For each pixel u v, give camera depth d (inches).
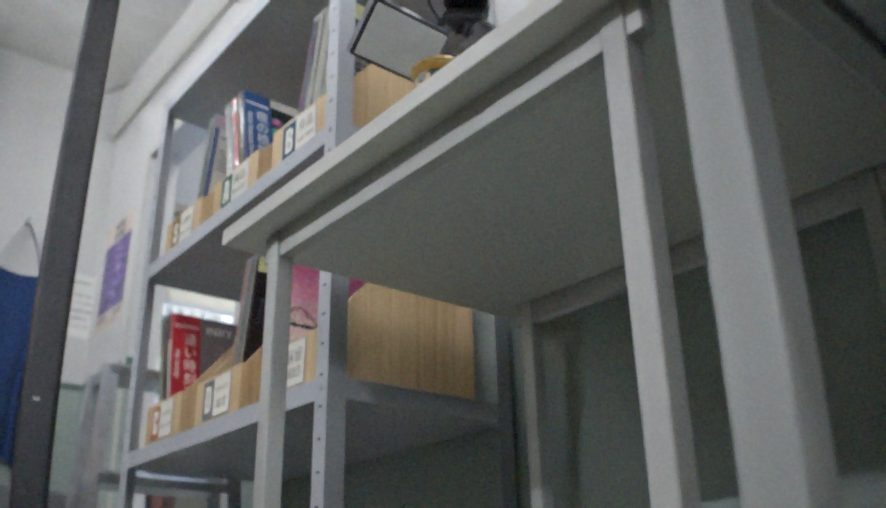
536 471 54.49
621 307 55.78
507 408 60.80
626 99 28.17
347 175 41.20
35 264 148.09
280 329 44.88
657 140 38.82
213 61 81.54
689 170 41.60
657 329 25.07
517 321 59.25
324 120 61.96
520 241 49.20
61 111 159.72
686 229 48.20
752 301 18.51
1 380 136.21
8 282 142.32
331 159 40.58
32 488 31.44
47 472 31.93
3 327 139.75
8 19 147.12
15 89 154.62
